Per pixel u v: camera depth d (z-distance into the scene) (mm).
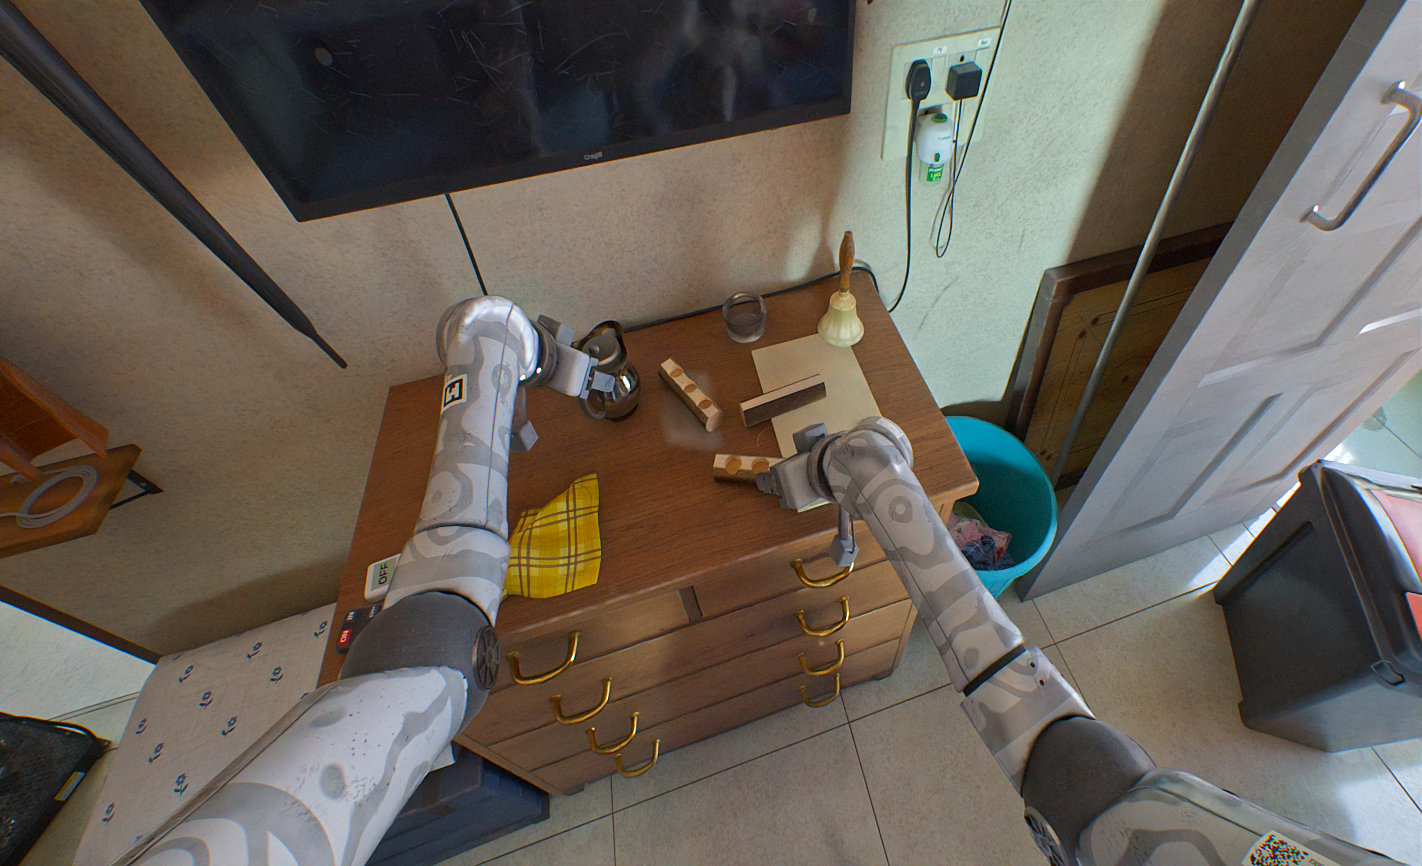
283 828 216
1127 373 1438
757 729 1318
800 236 945
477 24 565
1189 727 1286
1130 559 1493
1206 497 1332
